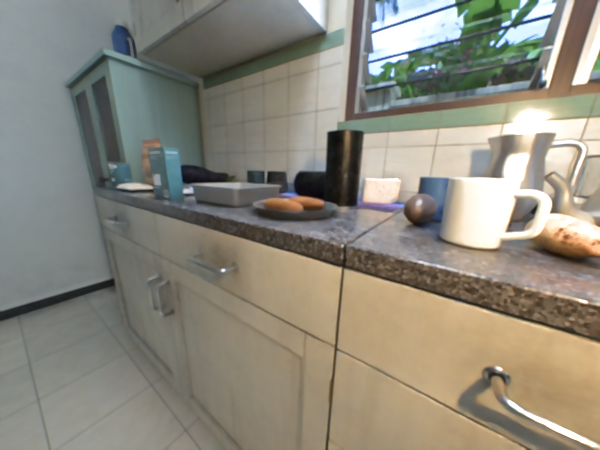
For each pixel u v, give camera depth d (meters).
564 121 0.516
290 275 0.357
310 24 0.749
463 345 0.230
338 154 0.545
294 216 0.424
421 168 0.704
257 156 1.109
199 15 0.726
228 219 0.424
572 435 0.166
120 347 1.156
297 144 0.957
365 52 0.805
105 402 0.884
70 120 1.406
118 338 1.216
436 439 0.269
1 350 1.112
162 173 0.631
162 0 0.816
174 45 0.906
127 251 0.865
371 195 0.709
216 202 0.583
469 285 0.216
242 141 1.149
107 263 1.696
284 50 0.898
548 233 0.270
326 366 0.352
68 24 1.330
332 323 0.326
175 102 1.195
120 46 1.164
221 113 1.199
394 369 0.282
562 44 0.531
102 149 1.233
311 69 0.850
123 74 0.998
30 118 1.276
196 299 0.594
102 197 0.889
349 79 0.831
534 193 0.249
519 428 0.216
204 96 1.252
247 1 0.657
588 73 0.534
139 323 0.980
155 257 0.684
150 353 0.948
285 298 0.375
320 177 0.741
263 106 1.022
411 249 0.278
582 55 0.522
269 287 0.394
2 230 1.264
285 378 0.435
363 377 0.313
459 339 0.231
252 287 0.423
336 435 0.371
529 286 0.192
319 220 0.431
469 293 0.217
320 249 0.311
